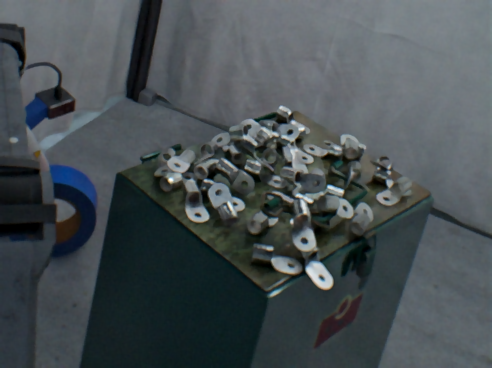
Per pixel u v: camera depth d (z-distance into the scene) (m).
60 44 1.427
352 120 1.551
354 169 0.910
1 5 1.238
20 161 0.777
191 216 0.782
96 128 1.558
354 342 0.911
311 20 1.547
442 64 1.466
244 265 0.732
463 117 1.489
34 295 0.700
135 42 1.675
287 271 0.735
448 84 1.481
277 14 1.585
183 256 0.775
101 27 1.549
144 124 1.613
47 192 0.758
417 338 1.193
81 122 3.192
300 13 1.558
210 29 1.631
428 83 1.481
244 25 1.607
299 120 1.032
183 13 1.669
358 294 0.863
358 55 1.518
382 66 1.520
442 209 1.547
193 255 0.765
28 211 0.736
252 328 0.721
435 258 1.395
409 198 0.908
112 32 1.565
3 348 0.673
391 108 1.533
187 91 1.692
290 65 1.591
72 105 1.114
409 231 0.908
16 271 0.694
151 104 1.692
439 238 1.457
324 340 0.839
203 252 0.754
